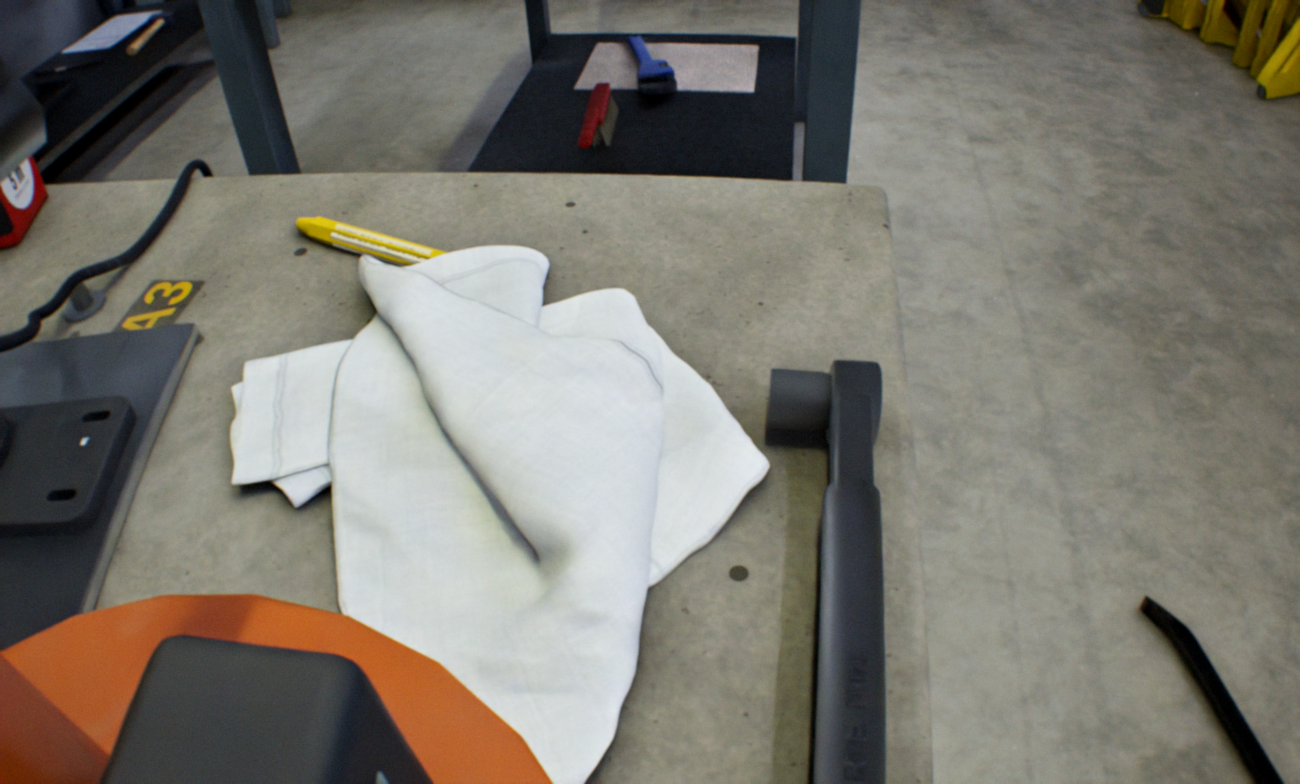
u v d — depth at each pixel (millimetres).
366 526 329
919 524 334
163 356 408
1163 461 1253
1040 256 1649
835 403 337
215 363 415
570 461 312
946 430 1326
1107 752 928
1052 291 1567
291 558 327
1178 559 1120
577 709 269
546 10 1980
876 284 438
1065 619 1069
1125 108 2138
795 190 506
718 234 475
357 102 2294
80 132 1906
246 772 79
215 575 321
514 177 530
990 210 1771
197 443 375
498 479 312
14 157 99
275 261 478
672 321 423
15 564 313
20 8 2305
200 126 2283
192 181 560
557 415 326
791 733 270
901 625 297
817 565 318
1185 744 921
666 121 1663
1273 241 1680
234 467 349
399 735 99
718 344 409
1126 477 1235
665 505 335
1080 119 2084
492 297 407
